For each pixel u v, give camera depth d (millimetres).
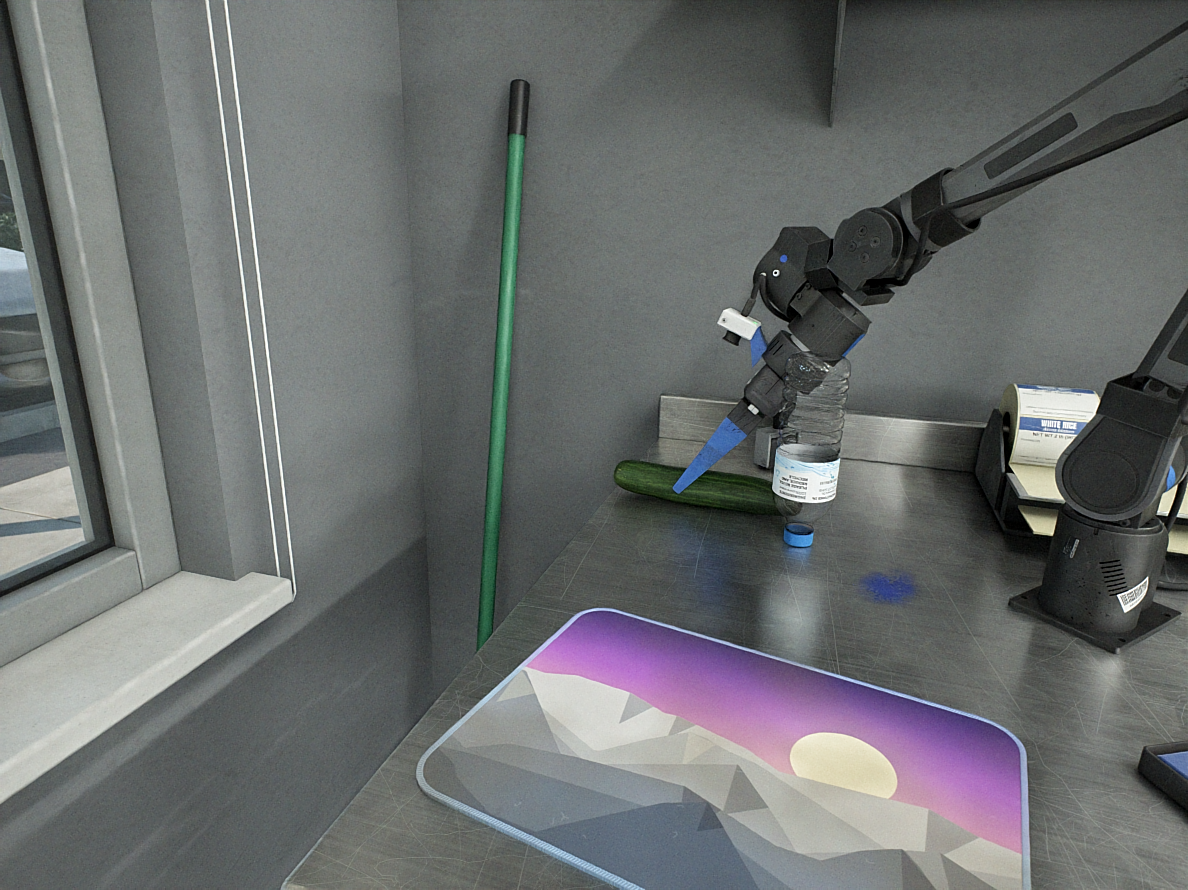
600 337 1034
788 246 693
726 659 508
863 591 609
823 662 512
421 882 339
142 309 755
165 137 688
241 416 807
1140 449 496
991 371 894
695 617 564
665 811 379
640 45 910
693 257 963
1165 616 572
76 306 713
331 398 950
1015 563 665
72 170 676
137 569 789
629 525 725
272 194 813
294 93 828
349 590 1036
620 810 379
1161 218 801
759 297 952
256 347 816
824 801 388
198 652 719
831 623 561
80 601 732
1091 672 509
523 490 1143
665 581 618
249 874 908
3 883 619
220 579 830
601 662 502
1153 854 365
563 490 1122
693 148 925
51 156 670
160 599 787
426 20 982
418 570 1215
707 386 1007
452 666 1289
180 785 787
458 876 343
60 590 711
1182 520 686
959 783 403
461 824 371
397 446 1111
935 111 836
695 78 902
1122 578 535
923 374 919
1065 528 556
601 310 1022
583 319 1034
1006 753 426
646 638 531
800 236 684
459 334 1100
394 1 981
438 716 449
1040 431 752
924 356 912
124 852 729
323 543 969
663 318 999
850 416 921
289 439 884
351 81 917
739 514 758
